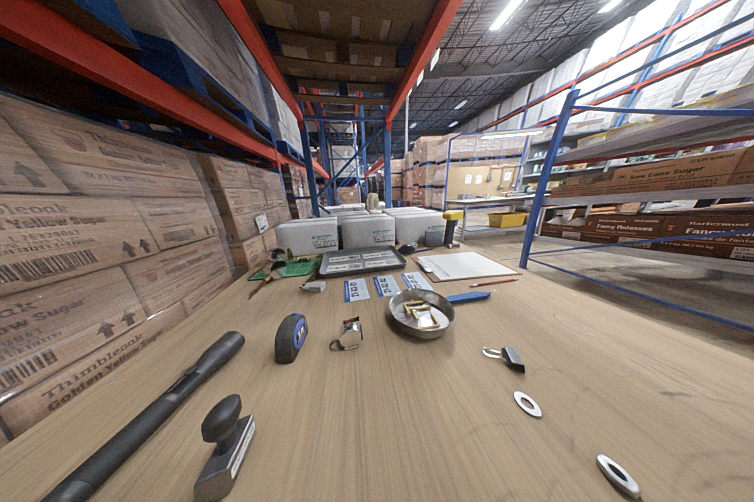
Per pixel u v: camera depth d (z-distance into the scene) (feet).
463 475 0.719
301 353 1.177
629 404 0.959
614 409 0.933
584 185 6.549
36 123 1.751
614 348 1.213
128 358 2.012
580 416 0.892
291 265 2.557
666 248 5.412
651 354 1.201
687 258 5.037
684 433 0.901
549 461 0.767
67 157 1.817
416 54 3.987
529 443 0.799
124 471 0.849
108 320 1.884
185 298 2.537
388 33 4.322
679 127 5.031
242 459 0.767
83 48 2.313
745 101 4.777
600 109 5.895
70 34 2.267
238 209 3.752
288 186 7.674
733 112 4.562
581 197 6.344
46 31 2.139
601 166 12.836
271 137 5.873
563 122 6.574
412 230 3.210
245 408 0.940
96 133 2.021
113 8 2.368
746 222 4.752
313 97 5.712
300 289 1.932
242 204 3.901
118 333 1.938
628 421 0.903
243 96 4.747
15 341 1.558
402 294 1.562
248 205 4.110
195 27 3.603
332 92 15.393
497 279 1.952
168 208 2.452
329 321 1.433
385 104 6.300
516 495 0.698
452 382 0.975
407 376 1.004
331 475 0.727
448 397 0.915
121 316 1.953
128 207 2.078
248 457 0.796
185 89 3.120
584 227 6.593
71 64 2.267
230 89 4.258
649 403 0.974
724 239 4.910
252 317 1.553
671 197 5.095
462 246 3.036
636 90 34.375
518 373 1.028
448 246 2.959
